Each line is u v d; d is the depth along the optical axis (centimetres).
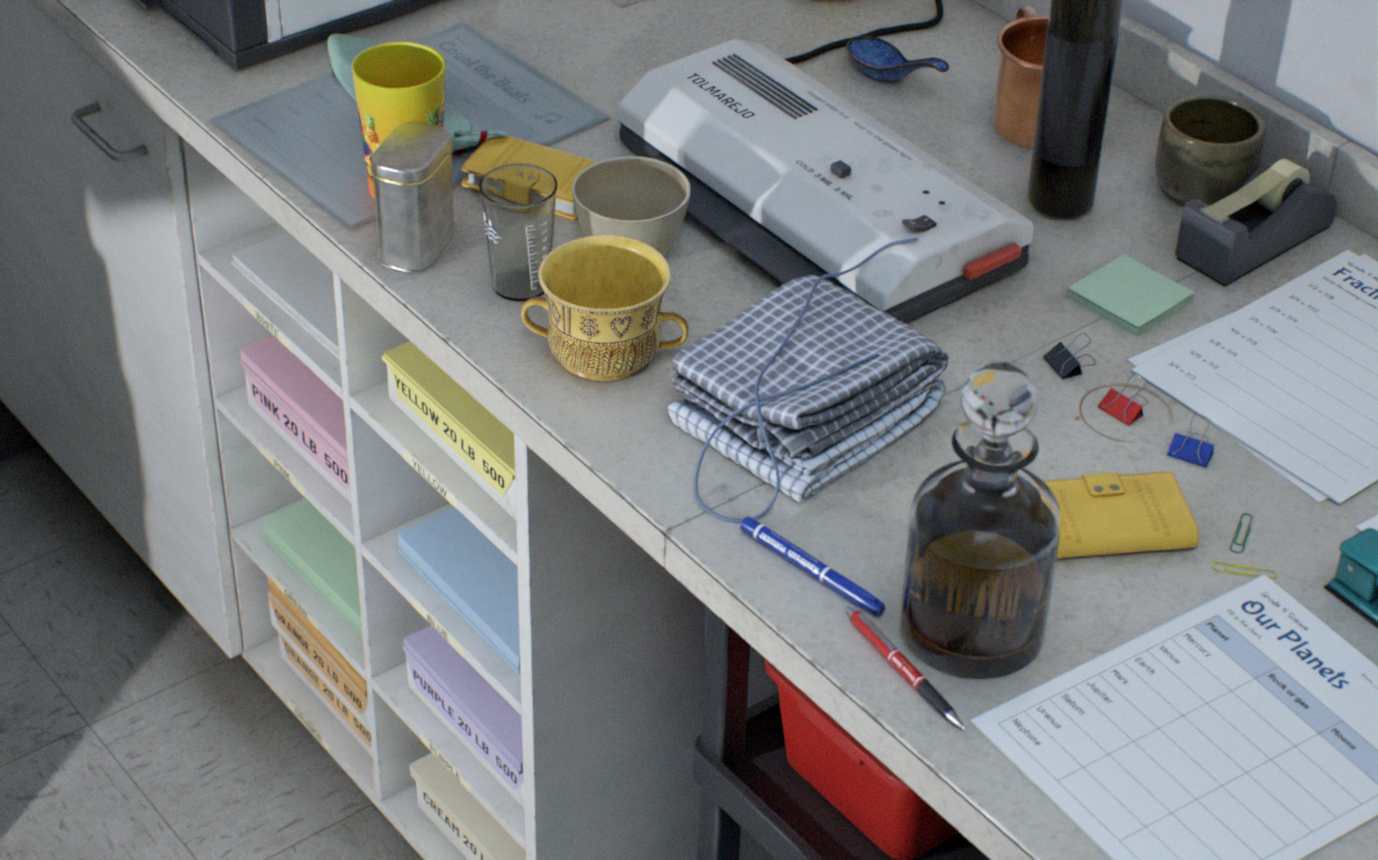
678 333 207.0
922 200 211.1
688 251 216.3
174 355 264.7
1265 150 226.9
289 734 294.2
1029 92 227.0
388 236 211.3
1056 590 183.3
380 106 213.1
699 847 240.0
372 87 212.1
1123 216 222.1
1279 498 192.1
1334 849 164.1
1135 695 174.7
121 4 247.7
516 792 244.9
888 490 191.8
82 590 312.8
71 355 293.2
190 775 288.7
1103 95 213.8
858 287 206.7
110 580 314.4
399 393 232.6
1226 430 198.2
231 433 269.3
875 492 191.6
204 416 266.0
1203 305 211.7
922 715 172.9
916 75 240.4
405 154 208.4
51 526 322.2
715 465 193.7
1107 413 199.9
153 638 306.4
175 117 235.2
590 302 206.2
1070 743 170.9
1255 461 195.5
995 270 212.0
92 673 301.4
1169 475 190.7
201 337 260.0
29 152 278.1
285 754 291.7
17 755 290.6
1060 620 180.8
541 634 223.7
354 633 264.0
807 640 178.5
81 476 308.1
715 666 223.5
